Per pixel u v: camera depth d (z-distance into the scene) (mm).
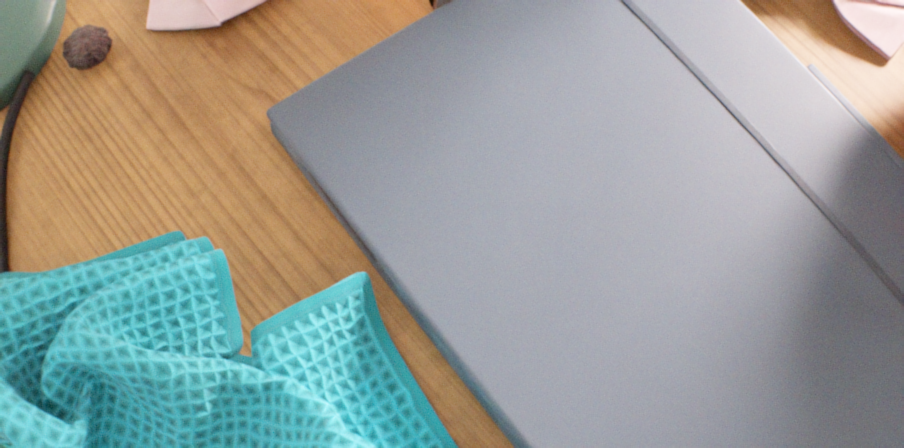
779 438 362
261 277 406
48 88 441
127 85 442
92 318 350
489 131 413
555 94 422
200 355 373
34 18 433
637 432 362
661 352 375
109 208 416
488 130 413
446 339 375
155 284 369
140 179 422
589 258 391
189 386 342
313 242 413
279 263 409
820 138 419
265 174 426
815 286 389
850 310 385
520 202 400
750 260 393
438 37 432
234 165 427
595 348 375
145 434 361
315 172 403
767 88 428
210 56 450
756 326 381
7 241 406
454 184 402
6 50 424
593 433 361
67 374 348
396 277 385
